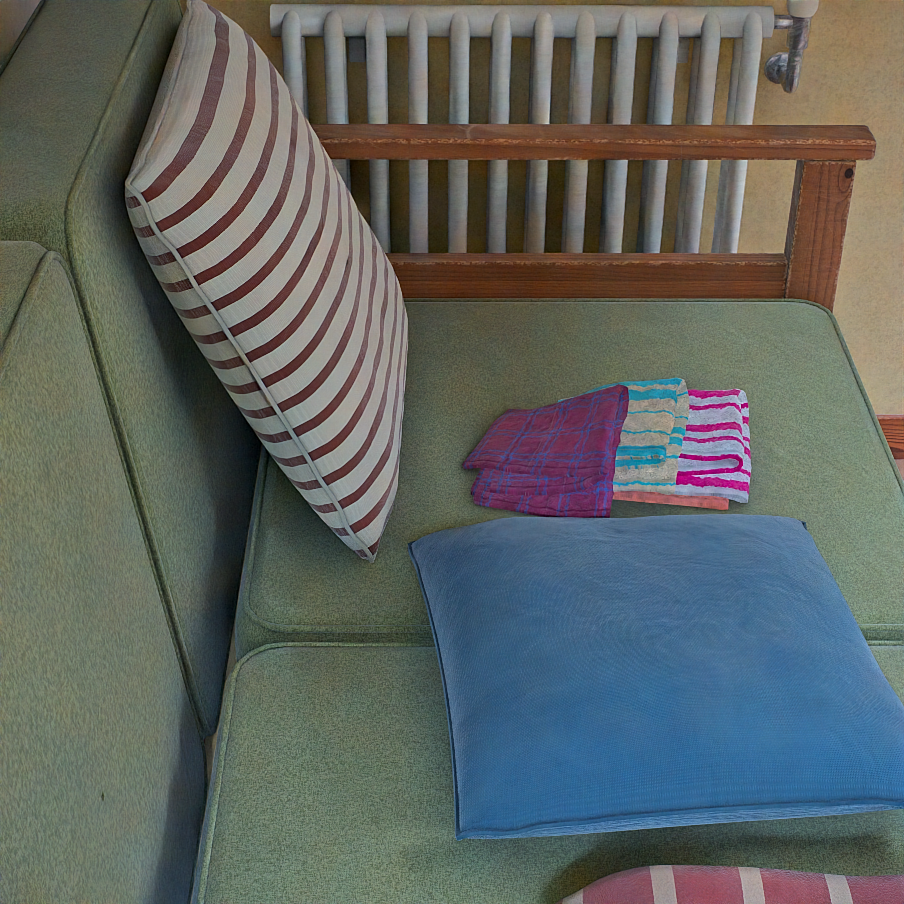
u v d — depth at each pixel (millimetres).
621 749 1135
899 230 2170
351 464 1417
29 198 1190
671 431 1565
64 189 1209
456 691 1216
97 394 1197
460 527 1380
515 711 1166
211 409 1547
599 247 2126
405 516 1514
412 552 1412
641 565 1292
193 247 1281
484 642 1230
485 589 1278
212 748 1503
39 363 1064
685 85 2050
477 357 1755
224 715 1305
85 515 1102
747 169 2117
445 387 1704
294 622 1400
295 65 1917
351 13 1906
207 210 1282
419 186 2007
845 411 1679
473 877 1153
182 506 1415
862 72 2043
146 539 1309
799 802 1147
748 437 1588
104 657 1106
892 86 2054
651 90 1998
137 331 1317
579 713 1153
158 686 1262
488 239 2059
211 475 1523
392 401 1499
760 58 2031
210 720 1478
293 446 1397
